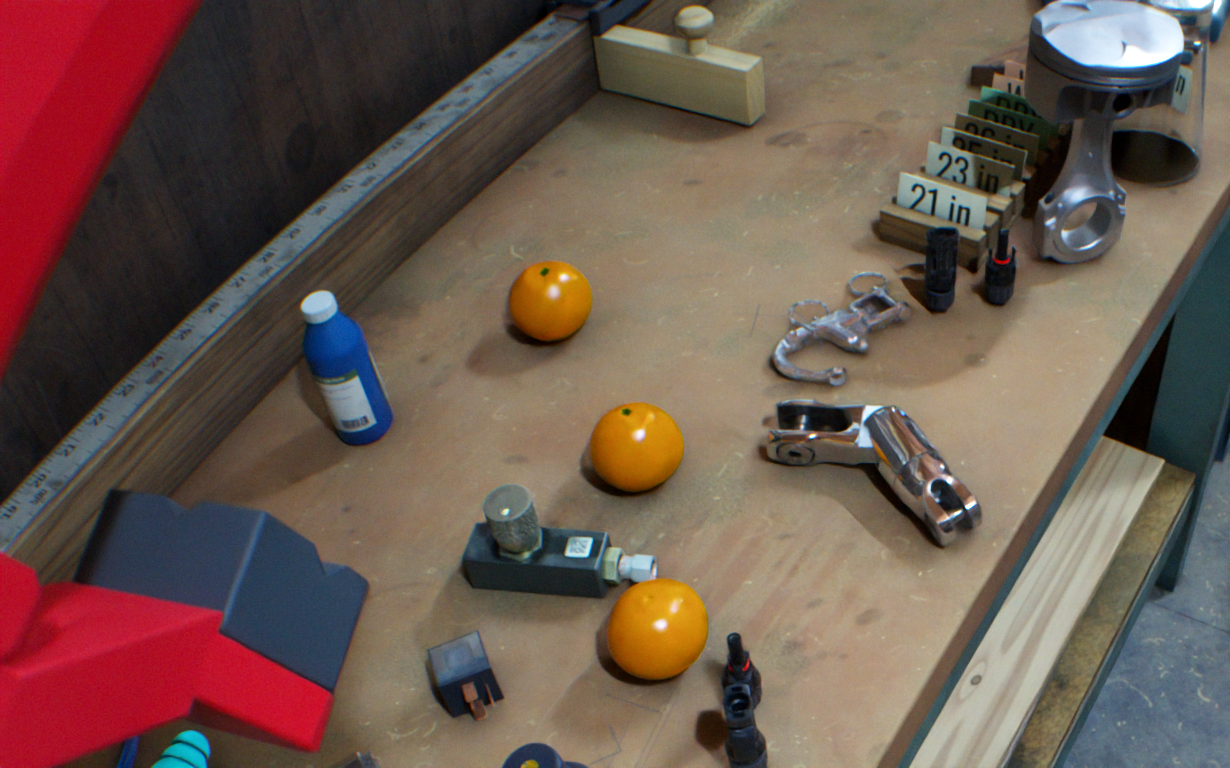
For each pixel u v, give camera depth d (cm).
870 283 82.6
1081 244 83.9
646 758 64.1
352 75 77.6
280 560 8.9
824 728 65.7
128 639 7.5
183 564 8.6
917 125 92.3
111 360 69.5
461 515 71.1
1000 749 136.3
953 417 76.9
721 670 67.0
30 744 6.8
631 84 91.4
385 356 77.3
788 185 87.7
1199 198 89.9
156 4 5.6
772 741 65.1
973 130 86.4
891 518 72.7
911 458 70.6
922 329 80.7
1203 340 145.2
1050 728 142.4
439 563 69.3
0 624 6.4
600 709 65.3
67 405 67.6
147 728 7.8
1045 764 140.2
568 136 90.0
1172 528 160.2
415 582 68.6
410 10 79.5
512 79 83.6
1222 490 193.4
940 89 95.1
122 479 66.5
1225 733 172.0
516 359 77.6
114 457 65.2
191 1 5.8
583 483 72.7
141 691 7.7
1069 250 83.3
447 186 82.5
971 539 72.3
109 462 65.0
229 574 8.5
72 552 64.9
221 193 72.0
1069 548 150.2
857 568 70.8
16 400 63.8
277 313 73.0
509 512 63.9
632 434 68.6
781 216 85.8
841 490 73.5
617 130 90.5
